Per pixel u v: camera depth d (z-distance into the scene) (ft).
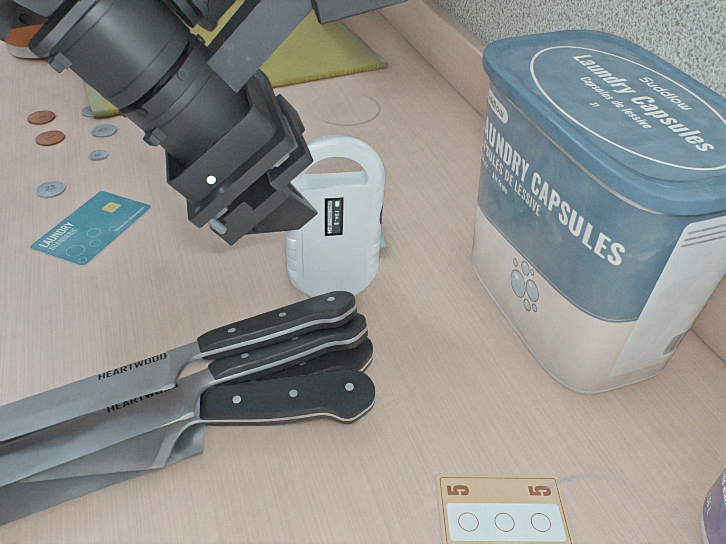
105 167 1.985
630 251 1.099
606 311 1.206
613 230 1.100
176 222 1.793
